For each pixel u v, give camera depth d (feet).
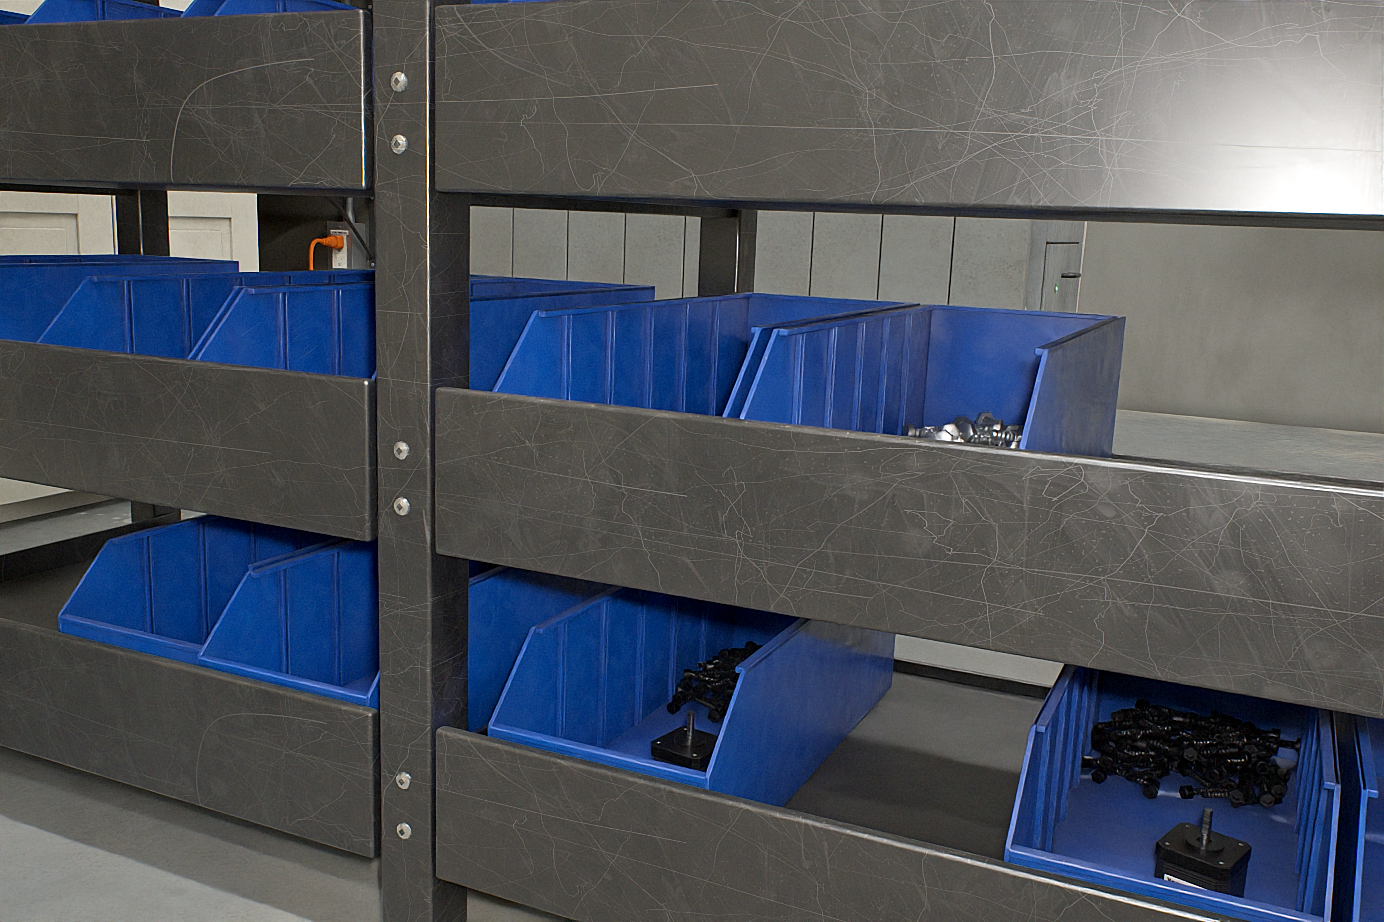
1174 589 1.863
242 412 2.597
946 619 2.021
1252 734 3.037
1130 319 11.756
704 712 3.357
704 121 2.060
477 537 2.392
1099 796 2.944
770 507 2.121
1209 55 1.729
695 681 3.582
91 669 2.927
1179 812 2.877
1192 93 1.746
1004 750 3.218
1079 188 1.829
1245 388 11.430
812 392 2.582
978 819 2.833
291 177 2.444
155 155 2.585
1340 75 1.667
